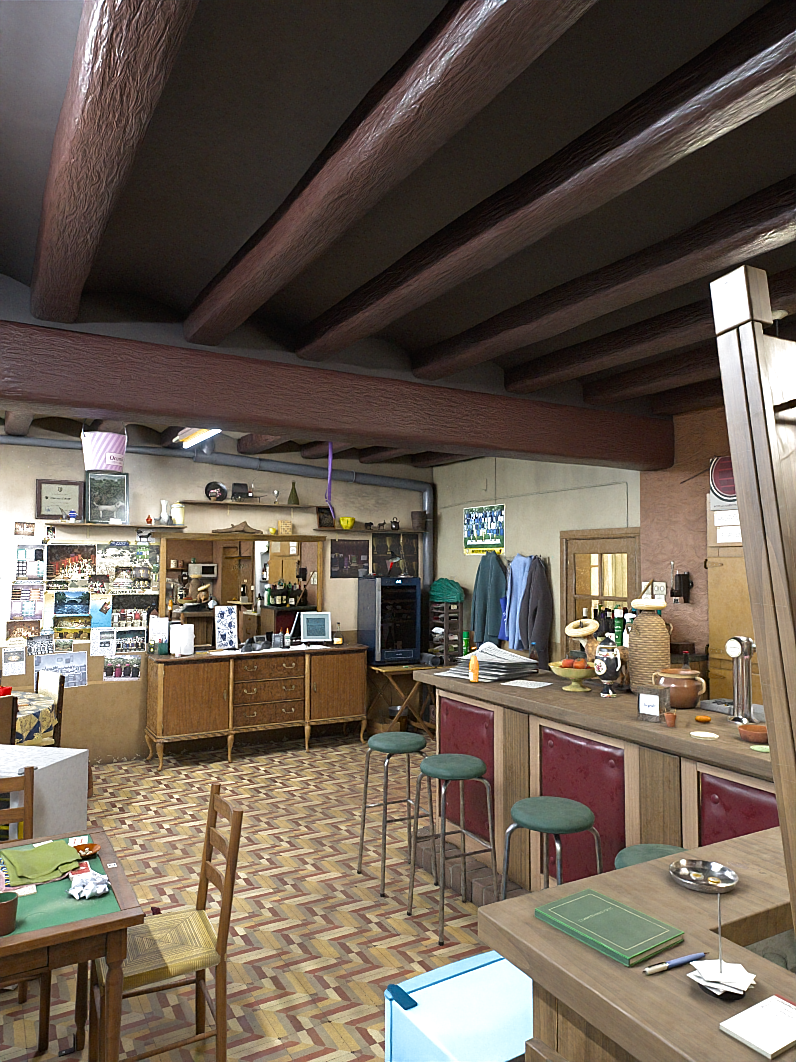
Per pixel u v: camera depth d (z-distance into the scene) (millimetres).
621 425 5041
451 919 3644
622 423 5047
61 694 5477
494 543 7188
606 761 3284
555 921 1344
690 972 1203
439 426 4278
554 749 3577
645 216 2619
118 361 3383
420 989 2201
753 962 1235
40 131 2094
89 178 2030
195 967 2419
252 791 5659
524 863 3733
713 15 1645
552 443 4721
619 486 5814
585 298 3039
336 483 7634
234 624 6955
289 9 1681
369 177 2019
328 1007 2930
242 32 1745
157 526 6546
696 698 3350
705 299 3310
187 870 4217
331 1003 2956
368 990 3044
